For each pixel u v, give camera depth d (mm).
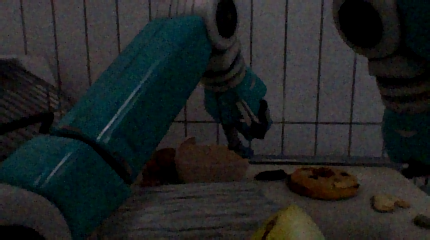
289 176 580
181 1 353
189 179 537
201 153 632
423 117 288
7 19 847
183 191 406
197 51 332
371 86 801
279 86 819
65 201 220
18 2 837
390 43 260
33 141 251
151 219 343
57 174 216
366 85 802
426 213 478
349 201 518
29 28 846
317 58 800
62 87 866
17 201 185
